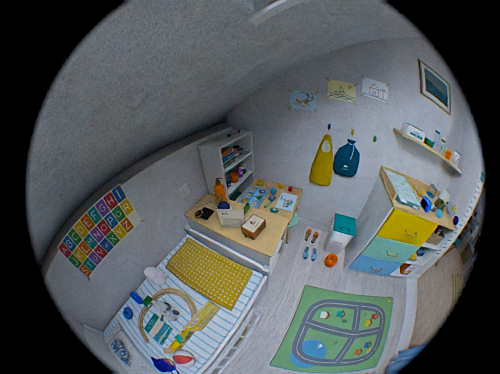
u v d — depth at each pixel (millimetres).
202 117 975
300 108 967
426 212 451
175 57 247
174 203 973
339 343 534
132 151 628
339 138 951
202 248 952
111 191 514
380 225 698
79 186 328
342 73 651
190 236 1080
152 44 143
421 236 503
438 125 335
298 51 521
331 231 1167
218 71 469
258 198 1256
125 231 622
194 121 949
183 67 318
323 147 1014
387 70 430
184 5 73
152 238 827
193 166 1063
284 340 669
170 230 978
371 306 712
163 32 127
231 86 705
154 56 189
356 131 849
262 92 1018
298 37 367
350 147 908
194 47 248
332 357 437
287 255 1328
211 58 350
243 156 1282
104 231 481
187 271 810
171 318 449
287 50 485
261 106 1099
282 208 1159
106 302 380
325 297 925
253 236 836
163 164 813
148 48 147
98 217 444
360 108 736
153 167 749
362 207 1144
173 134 909
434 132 399
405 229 575
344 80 677
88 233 375
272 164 1388
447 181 429
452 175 355
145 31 89
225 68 471
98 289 357
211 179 1168
